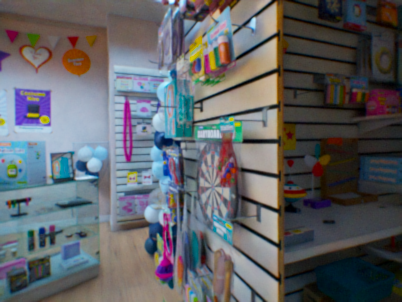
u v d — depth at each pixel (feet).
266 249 2.506
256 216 2.594
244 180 2.858
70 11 10.772
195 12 3.442
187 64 3.620
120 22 11.118
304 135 4.866
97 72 12.225
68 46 11.716
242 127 2.602
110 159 11.530
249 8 2.695
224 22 2.329
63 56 11.617
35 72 11.221
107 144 12.460
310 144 4.932
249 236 2.787
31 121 11.188
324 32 5.029
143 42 11.528
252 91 2.675
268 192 2.458
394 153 5.993
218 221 2.511
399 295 4.224
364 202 4.584
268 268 2.482
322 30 5.007
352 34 5.351
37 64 11.202
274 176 2.434
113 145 11.089
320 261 5.092
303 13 4.805
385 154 5.859
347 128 5.339
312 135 4.948
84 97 12.018
